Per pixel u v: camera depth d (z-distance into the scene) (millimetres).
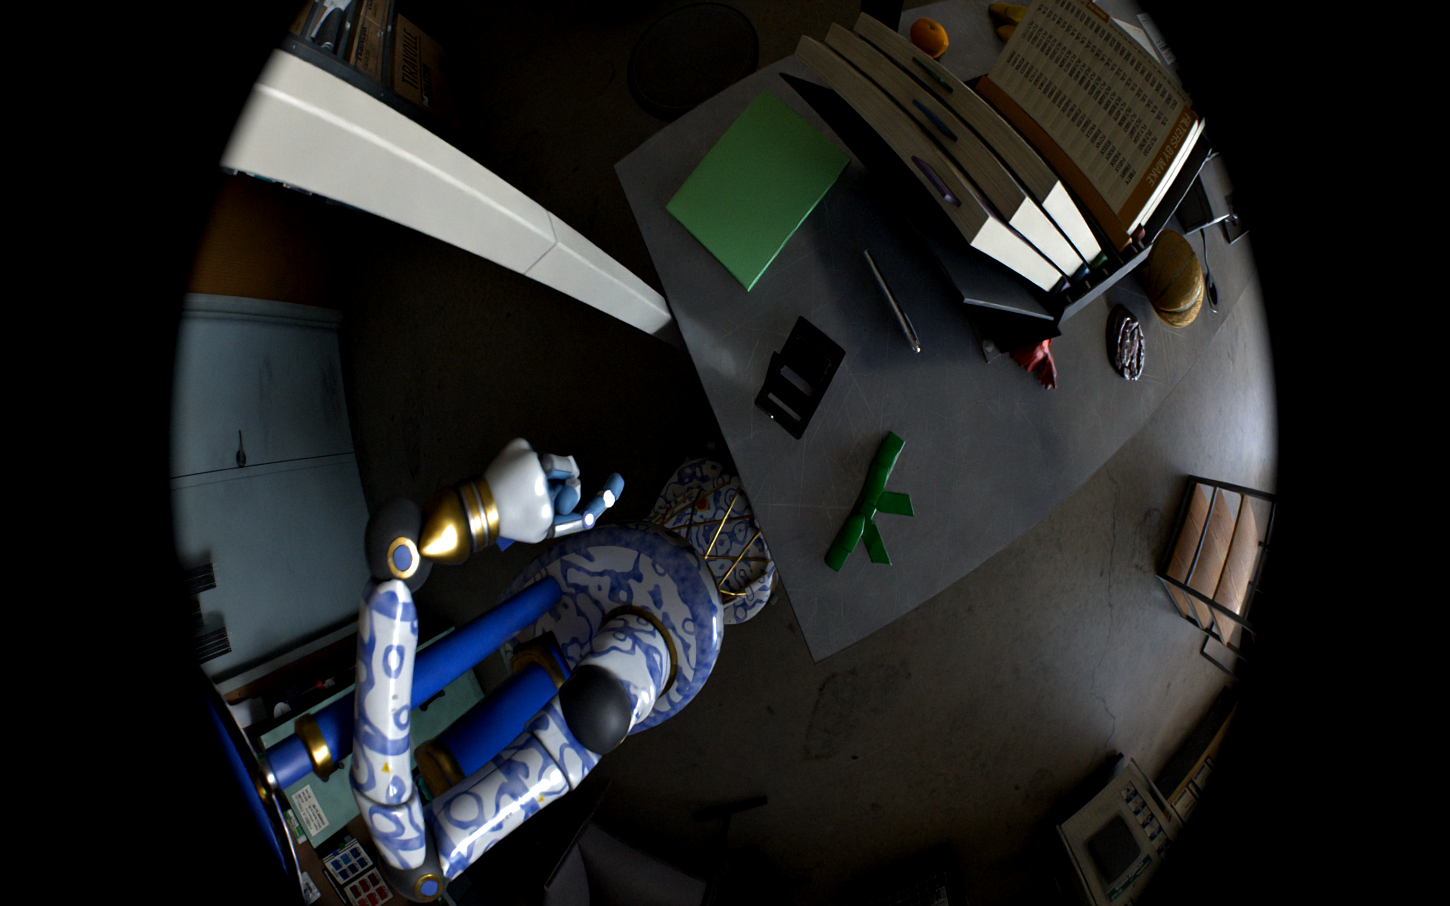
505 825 352
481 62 1786
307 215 1781
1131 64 191
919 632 1495
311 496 1669
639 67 841
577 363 1717
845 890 1615
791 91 537
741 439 585
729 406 585
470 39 1807
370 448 2092
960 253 288
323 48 624
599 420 1709
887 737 1539
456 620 1979
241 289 1143
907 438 539
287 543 1397
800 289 557
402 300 1961
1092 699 1305
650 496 1682
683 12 809
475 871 1353
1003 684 1420
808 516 572
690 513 1379
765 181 546
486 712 537
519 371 1782
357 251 2089
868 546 557
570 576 724
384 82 1049
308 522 1599
